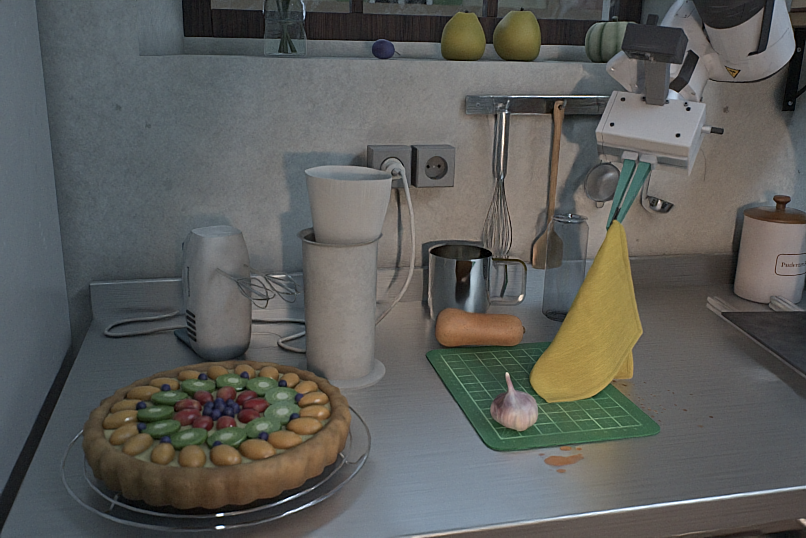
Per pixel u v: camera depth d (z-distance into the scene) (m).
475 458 0.857
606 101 1.368
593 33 1.430
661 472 0.837
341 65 1.260
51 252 1.124
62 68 1.168
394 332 1.227
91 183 1.223
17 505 0.755
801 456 0.877
